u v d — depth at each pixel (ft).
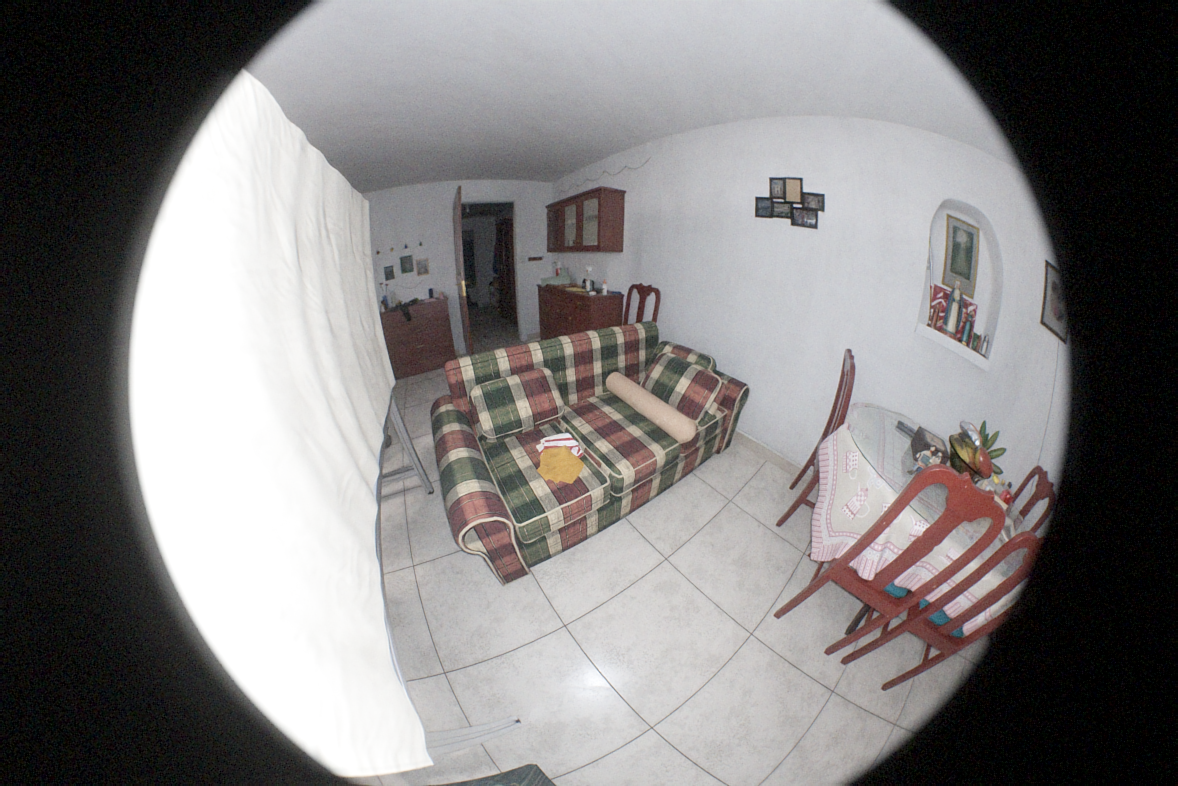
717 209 4.951
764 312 4.853
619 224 7.432
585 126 4.811
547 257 11.793
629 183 6.783
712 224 5.202
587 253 9.520
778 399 5.016
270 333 0.595
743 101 2.743
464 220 17.234
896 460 1.797
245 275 0.346
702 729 1.087
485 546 2.376
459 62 1.720
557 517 2.982
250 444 0.373
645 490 4.032
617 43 1.777
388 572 2.706
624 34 1.562
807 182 3.106
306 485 0.690
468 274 24.003
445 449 3.077
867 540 1.417
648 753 0.882
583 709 1.501
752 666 1.751
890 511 1.217
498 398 3.818
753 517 4.108
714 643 2.211
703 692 1.585
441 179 7.335
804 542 3.377
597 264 9.198
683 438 3.934
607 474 3.622
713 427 4.677
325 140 1.926
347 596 0.613
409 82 1.729
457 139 4.517
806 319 4.109
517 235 10.526
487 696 1.479
